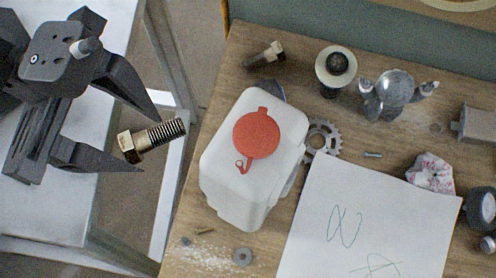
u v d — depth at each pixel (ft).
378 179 2.906
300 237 2.849
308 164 2.939
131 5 3.238
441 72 3.046
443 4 2.007
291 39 3.104
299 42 3.099
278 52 2.975
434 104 3.004
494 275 2.786
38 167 1.620
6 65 1.523
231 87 3.045
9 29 3.186
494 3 1.933
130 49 3.278
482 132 2.861
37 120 1.595
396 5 2.503
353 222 2.861
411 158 2.937
